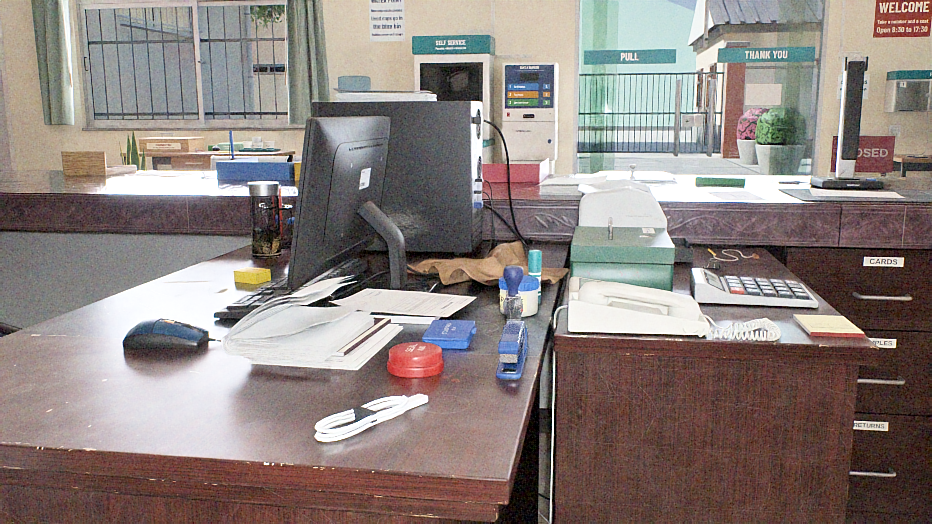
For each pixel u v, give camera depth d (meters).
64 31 7.011
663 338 1.190
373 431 0.847
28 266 2.998
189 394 0.960
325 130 1.262
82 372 1.044
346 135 1.355
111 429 0.855
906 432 2.034
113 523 0.848
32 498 0.858
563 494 1.268
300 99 6.741
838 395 1.172
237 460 0.778
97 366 1.068
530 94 6.296
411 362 1.014
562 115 6.594
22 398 0.949
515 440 0.822
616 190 1.712
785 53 6.276
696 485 1.230
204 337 1.168
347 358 1.069
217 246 2.862
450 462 0.771
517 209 2.051
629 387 1.220
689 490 1.234
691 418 1.213
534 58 6.549
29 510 0.862
